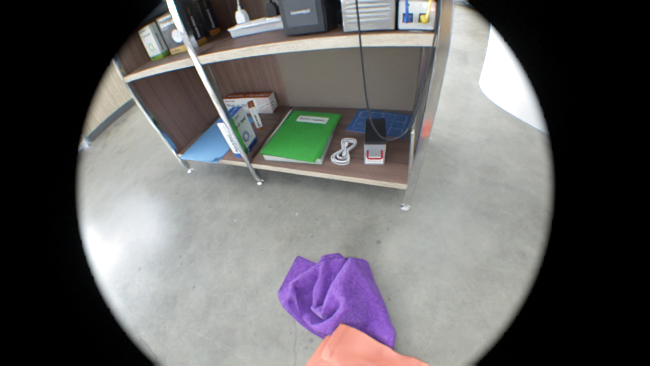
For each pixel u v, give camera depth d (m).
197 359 0.507
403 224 0.688
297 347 0.506
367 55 0.779
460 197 0.715
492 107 1.038
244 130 0.833
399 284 0.568
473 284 0.526
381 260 0.623
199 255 0.736
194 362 0.501
